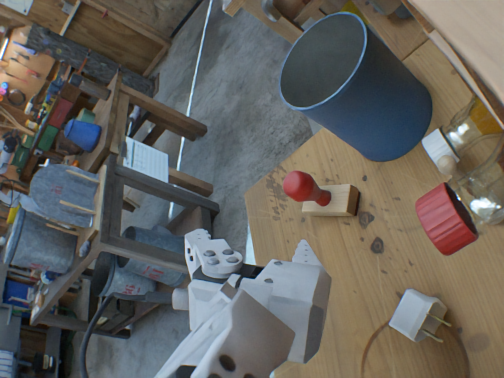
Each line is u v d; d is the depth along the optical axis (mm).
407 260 326
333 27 349
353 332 342
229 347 120
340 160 432
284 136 2021
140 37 4149
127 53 4282
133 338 2564
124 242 1669
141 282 2156
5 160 2121
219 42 3138
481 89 164
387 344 310
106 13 3708
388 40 431
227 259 193
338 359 342
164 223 2756
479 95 206
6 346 2950
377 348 316
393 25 432
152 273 1945
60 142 2189
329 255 398
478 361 245
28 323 3793
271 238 477
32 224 1678
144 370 2311
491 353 240
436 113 350
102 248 1587
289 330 147
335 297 373
